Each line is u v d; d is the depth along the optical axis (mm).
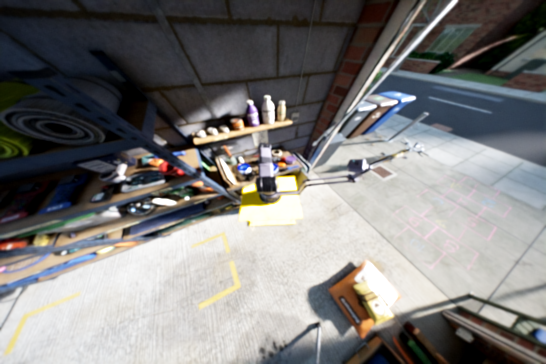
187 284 1198
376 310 977
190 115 701
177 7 394
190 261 1319
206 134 783
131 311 1080
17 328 1013
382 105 1964
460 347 969
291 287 1190
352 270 1279
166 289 1174
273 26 516
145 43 430
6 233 477
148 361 917
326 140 1259
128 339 982
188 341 978
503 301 1139
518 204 1795
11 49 351
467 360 917
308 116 1106
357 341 984
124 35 401
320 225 1576
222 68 572
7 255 597
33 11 320
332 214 1674
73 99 243
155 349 952
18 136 277
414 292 1174
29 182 633
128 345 963
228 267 1287
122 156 667
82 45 387
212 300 1128
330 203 1782
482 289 1192
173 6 390
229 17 451
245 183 1030
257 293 1161
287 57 636
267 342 978
